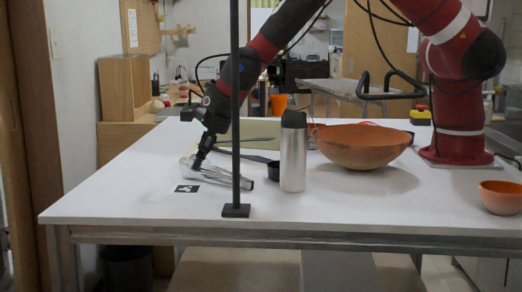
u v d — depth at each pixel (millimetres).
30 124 1853
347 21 3793
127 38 2660
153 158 1499
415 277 2037
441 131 1438
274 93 7434
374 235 1026
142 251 2322
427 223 1014
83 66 2135
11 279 2478
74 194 1186
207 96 1204
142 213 1066
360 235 1028
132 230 1062
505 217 1049
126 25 2638
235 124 1010
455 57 1185
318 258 1774
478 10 1306
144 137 1775
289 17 1282
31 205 1956
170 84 3660
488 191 1043
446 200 1146
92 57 2236
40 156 1882
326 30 9316
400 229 1008
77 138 2077
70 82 2005
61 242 1081
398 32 3796
